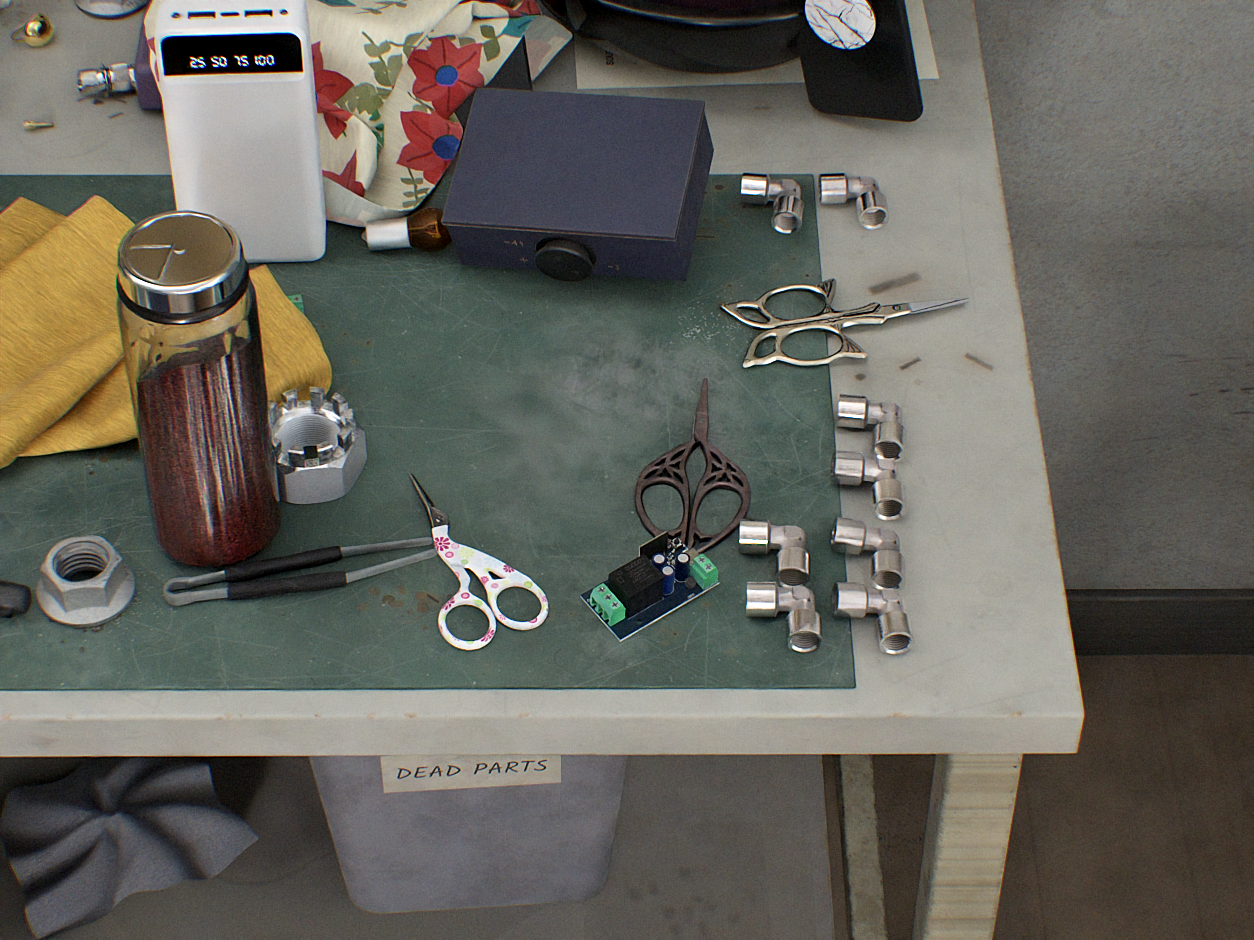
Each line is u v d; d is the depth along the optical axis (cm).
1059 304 204.4
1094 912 212.5
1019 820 218.5
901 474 135.1
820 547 131.4
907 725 125.2
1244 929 211.5
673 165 140.6
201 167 140.0
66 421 135.7
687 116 141.9
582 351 140.6
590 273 141.8
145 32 153.3
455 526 132.2
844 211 148.7
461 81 150.4
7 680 125.5
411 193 148.7
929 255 146.3
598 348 140.8
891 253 146.3
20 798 191.2
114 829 189.1
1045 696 125.5
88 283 142.2
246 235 143.3
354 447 132.7
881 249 146.6
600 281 144.3
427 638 127.3
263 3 135.8
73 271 142.2
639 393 138.6
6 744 125.6
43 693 125.3
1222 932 211.3
